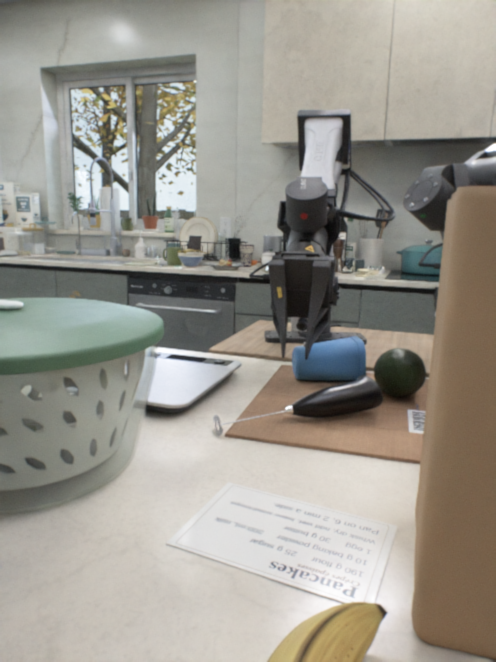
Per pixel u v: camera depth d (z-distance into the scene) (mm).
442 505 265
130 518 400
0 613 301
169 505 420
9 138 3431
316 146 843
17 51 3283
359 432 568
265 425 581
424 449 370
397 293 2201
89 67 3224
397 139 2329
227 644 283
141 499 428
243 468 487
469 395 250
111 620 298
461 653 281
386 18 2247
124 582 329
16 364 344
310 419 602
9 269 2859
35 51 3241
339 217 736
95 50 3107
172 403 599
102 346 379
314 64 2380
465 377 249
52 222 3351
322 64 2369
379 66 2293
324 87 2385
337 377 736
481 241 235
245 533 383
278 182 2901
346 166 2764
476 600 271
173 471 477
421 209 629
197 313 2532
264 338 1020
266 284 2386
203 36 2878
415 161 2649
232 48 2839
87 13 3077
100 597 316
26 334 373
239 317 2462
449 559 270
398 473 484
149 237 3235
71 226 3435
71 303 503
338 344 737
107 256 3267
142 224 3451
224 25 2829
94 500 425
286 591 325
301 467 491
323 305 679
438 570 273
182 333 2581
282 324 651
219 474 474
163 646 281
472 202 234
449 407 255
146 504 421
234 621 299
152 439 546
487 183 656
